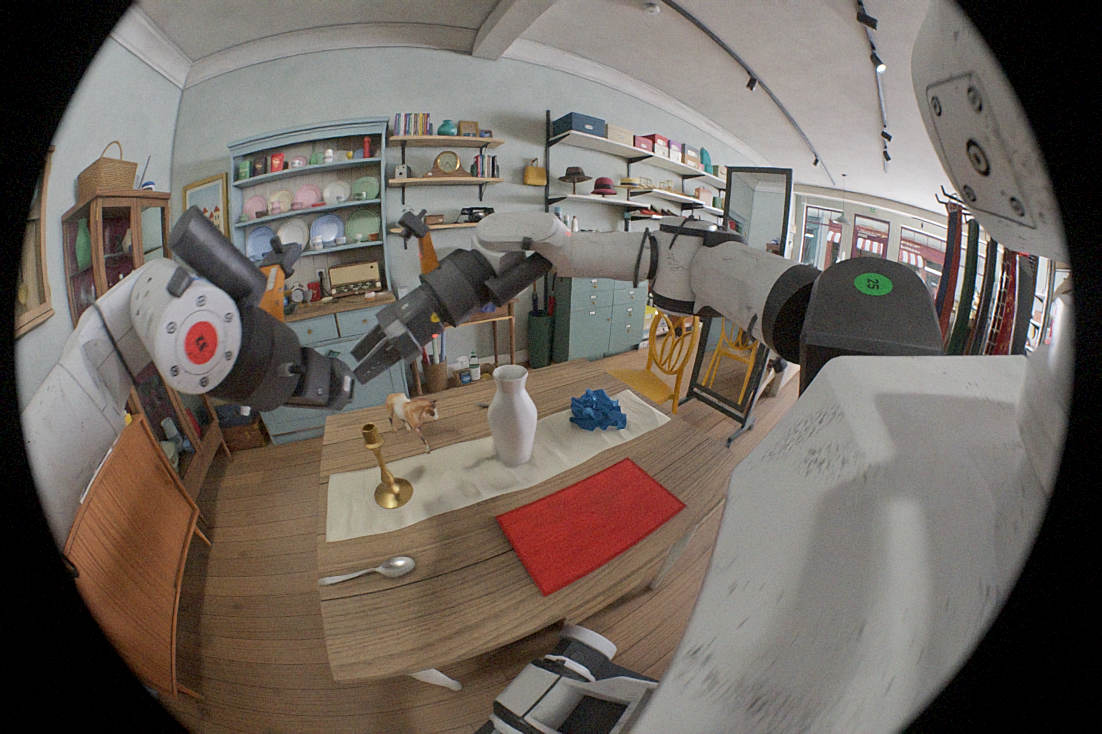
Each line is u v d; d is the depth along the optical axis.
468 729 0.369
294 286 1.573
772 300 0.211
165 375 0.072
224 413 1.250
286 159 1.323
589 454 0.710
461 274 0.365
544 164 2.341
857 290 0.125
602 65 2.077
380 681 0.469
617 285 2.683
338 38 1.098
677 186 3.205
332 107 1.369
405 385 1.892
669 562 0.810
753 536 0.059
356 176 1.645
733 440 1.625
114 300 0.052
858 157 2.212
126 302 0.064
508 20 1.233
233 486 1.055
